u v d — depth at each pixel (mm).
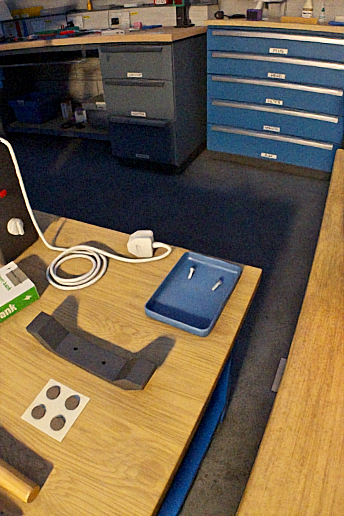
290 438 214
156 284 659
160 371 516
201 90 2254
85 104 2516
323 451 205
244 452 973
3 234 679
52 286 664
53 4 2493
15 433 440
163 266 696
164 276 674
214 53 1919
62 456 417
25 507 367
